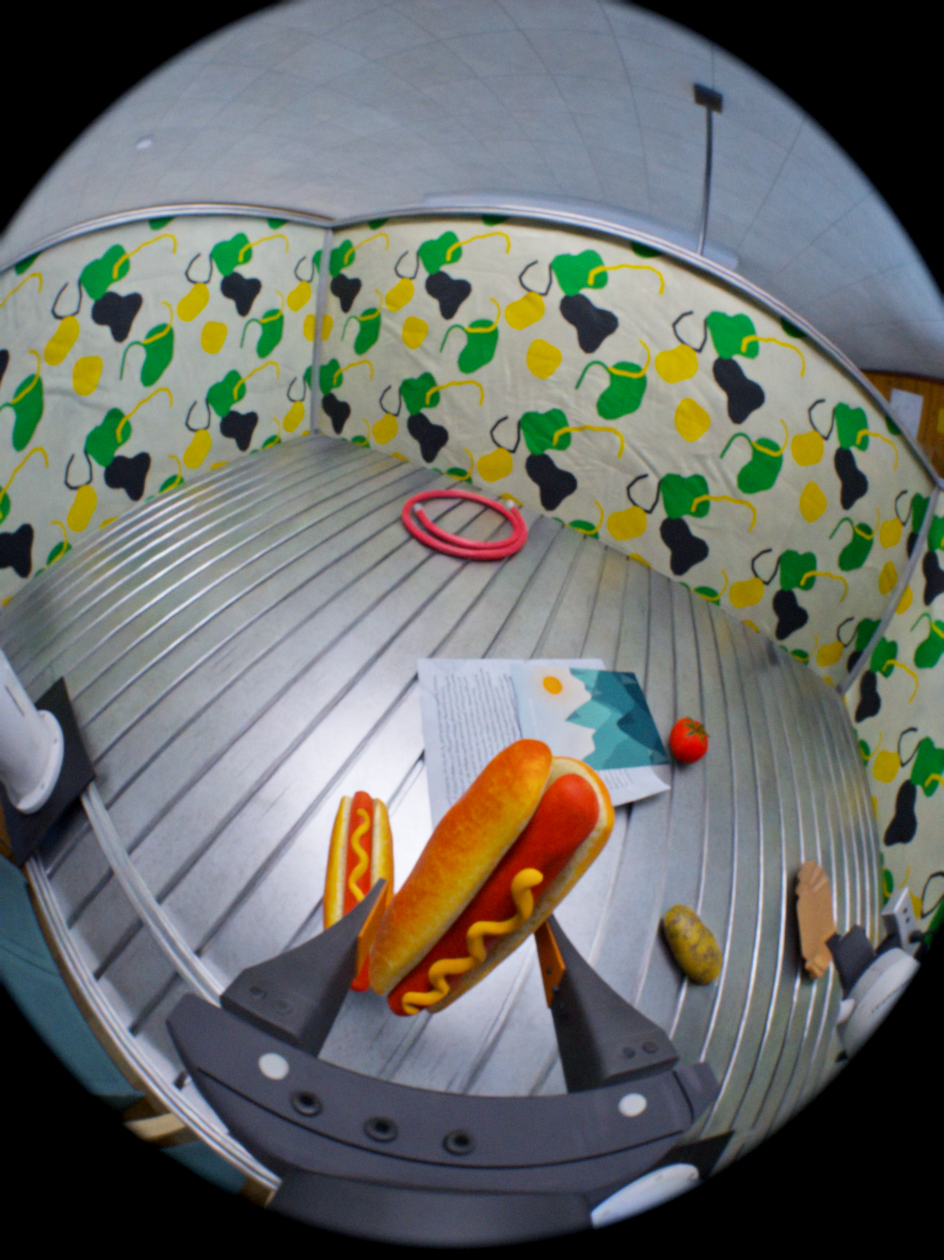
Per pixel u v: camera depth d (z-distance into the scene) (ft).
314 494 2.425
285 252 2.084
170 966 0.452
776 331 1.245
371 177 4.933
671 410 1.960
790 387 1.369
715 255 3.897
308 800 0.971
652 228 4.318
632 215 4.310
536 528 2.593
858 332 2.126
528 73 1.216
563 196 4.743
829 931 0.493
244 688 1.202
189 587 1.516
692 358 1.709
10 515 0.870
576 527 2.723
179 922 0.563
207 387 2.177
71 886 0.415
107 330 1.115
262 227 1.730
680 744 1.227
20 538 1.006
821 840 0.900
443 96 1.949
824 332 3.398
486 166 4.172
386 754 1.149
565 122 2.142
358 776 1.070
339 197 6.030
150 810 0.758
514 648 1.631
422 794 1.068
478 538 2.316
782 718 1.546
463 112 2.358
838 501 1.435
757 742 1.385
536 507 2.816
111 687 0.994
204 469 2.506
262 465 2.745
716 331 1.519
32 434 0.873
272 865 0.824
